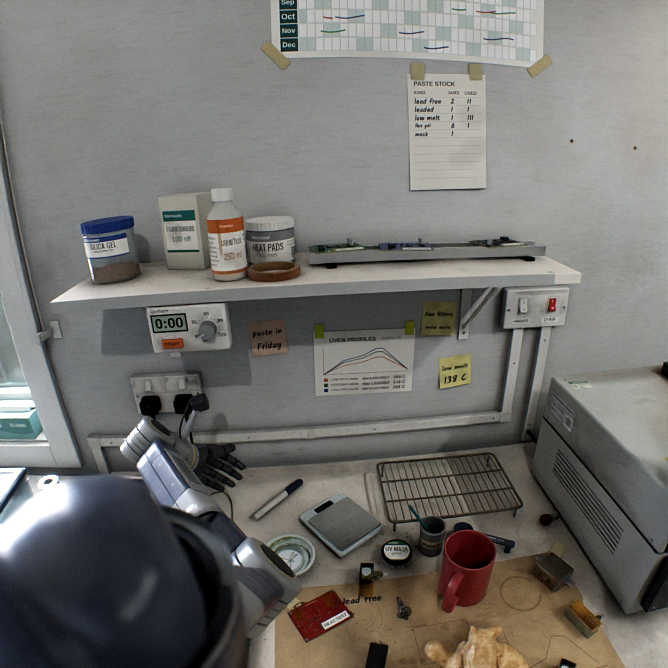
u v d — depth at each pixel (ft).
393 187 2.582
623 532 1.919
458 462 3.167
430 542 2.330
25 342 2.690
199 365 2.923
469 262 2.332
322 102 2.365
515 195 2.651
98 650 0.423
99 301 1.966
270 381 3.011
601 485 2.125
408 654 1.836
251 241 2.308
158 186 2.463
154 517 0.573
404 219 2.662
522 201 2.669
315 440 3.228
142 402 2.842
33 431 3.044
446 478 3.013
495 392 3.200
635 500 1.845
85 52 2.119
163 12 2.087
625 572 1.877
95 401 2.966
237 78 2.274
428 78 2.348
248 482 3.043
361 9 2.174
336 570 2.332
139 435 2.099
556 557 2.180
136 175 2.425
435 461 3.018
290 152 2.459
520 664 1.597
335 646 1.893
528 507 2.687
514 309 2.873
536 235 2.762
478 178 2.580
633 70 2.370
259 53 2.230
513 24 2.243
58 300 1.965
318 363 2.982
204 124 2.355
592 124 2.499
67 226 2.493
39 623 0.406
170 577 0.515
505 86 2.388
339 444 3.259
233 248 2.059
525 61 2.332
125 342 2.817
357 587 2.215
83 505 0.537
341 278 2.093
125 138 2.337
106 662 0.424
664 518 1.641
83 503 0.540
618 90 2.418
